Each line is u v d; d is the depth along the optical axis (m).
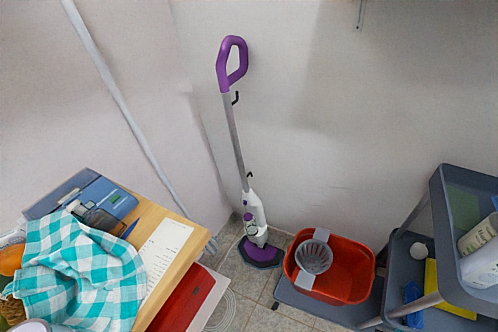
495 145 0.468
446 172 0.535
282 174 0.911
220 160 1.029
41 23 0.316
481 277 0.304
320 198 0.922
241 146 0.890
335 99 0.581
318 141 0.712
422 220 0.763
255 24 0.510
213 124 0.863
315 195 0.921
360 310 0.884
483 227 0.339
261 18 0.493
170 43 0.605
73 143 0.436
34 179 0.377
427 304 0.394
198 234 0.370
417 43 0.402
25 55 0.311
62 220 0.315
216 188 1.132
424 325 0.551
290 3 0.444
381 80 0.492
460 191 0.511
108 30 0.431
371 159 0.673
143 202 0.423
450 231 0.370
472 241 0.360
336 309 0.892
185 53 0.658
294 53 0.531
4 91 0.299
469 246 0.366
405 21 0.383
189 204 0.946
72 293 0.265
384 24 0.404
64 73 0.379
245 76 0.640
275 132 0.760
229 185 1.166
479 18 0.327
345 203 0.879
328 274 1.017
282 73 0.586
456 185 0.540
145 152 0.589
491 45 0.345
